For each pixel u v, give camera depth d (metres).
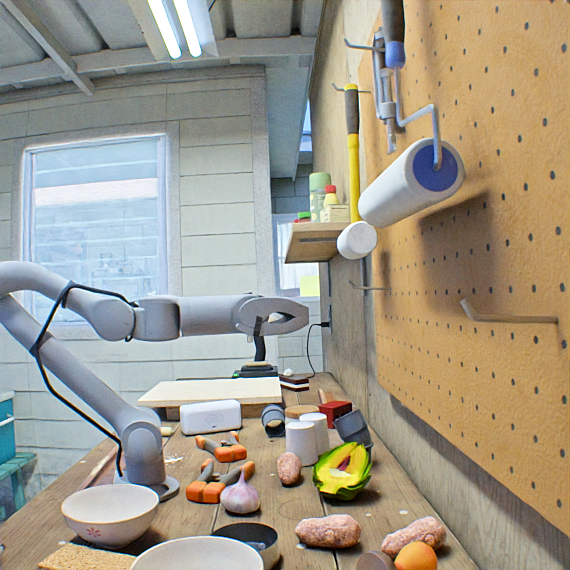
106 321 0.702
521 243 0.346
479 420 0.433
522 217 0.341
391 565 0.410
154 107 2.345
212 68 2.309
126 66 2.034
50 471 2.254
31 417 2.261
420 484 0.715
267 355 2.316
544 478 0.309
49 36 1.695
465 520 0.522
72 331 2.281
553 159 0.291
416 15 0.536
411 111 0.602
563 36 0.257
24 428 2.261
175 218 2.321
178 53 1.509
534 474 0.324
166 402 1.201
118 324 0.707
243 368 1.753
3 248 2.292
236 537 0.560
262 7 1.788
